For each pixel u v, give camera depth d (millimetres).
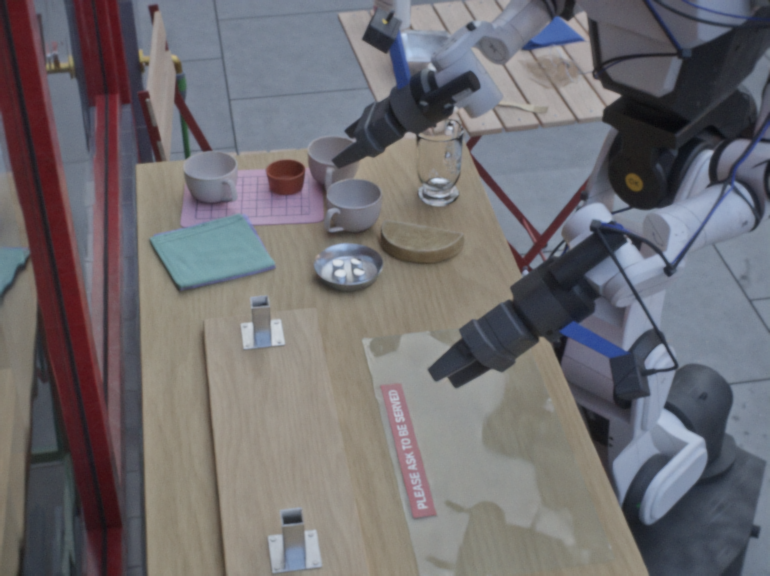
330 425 1799
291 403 1835
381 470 1757
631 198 2056
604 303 2173
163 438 1809
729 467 2630
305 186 2322
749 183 1699
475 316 2024
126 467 2119
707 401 2553
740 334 3265
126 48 3117
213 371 1891
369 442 1800
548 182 3837
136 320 2444
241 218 2219
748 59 1915
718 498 2582
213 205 2274
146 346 1969
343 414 1846
